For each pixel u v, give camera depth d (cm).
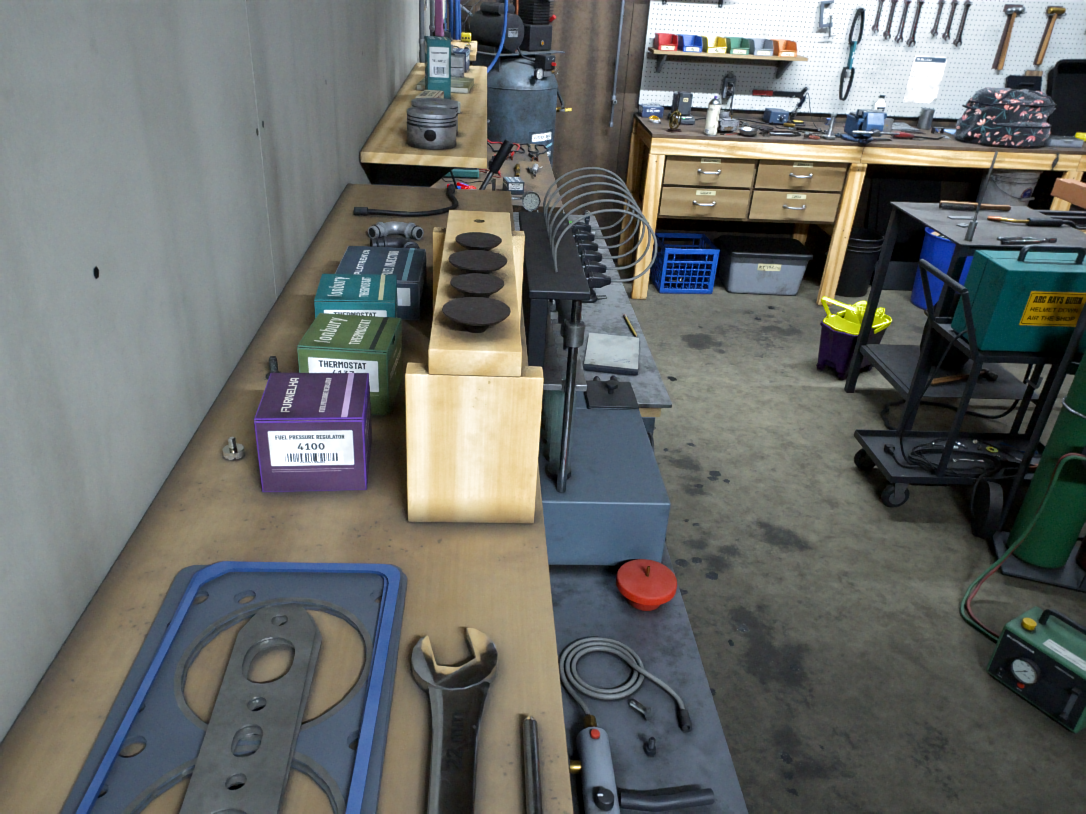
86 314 49.5
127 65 54.5
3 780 39.8
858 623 255.5
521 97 434.0
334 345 69.9
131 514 56.6
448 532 58.3
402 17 233.3
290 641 47.7
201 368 70.0
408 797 40.0
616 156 515.0
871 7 481.0
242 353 82.0
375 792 39.9
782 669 236.7
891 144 456.2
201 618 49.3
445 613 51.2
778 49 469.1
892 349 381.3
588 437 140.6
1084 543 279.3
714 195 466.3
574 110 500.7
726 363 418.5
